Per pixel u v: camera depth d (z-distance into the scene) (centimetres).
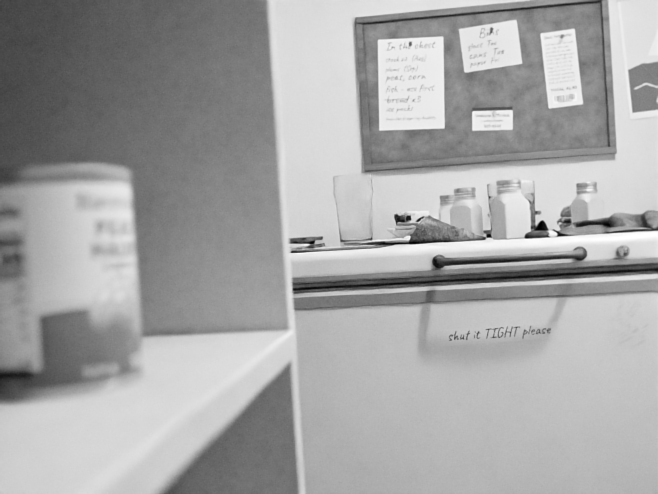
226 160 61.2
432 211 178.4
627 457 110.1
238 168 61.1
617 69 172.7
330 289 115.8
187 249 61.7
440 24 176.2
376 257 113.3
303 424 115.6
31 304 37.5
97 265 38.9
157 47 61.6
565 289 110.4
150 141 61.9
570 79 173.0
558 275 112.9
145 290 62.2
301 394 115.5
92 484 23.6
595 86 172.5
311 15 180.6
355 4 179.3
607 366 110.1
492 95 175.3
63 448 28.0
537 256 106.2
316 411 115.3
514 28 174.2
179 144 61.6
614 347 110.0
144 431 29.9
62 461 26.3
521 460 111.9
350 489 115.0
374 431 114.3
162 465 29.2
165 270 62.0
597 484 110.7
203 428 34.8
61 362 37.8
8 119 63.3
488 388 112.2
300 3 180.8
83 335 38.3
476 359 112.3
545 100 173.9
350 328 114.4
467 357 112.5
